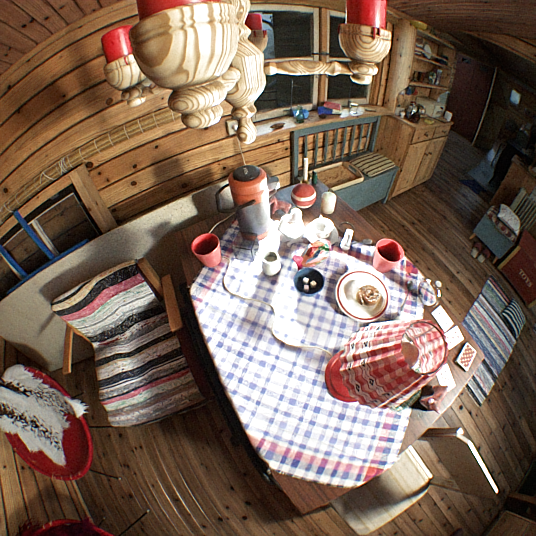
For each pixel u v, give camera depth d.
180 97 0.137
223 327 0.658
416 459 0.492
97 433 0.824
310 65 0.275
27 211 0.682
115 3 0.387
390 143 1.719
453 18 0.671
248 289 0.741
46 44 0.316
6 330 0.675
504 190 1.679
